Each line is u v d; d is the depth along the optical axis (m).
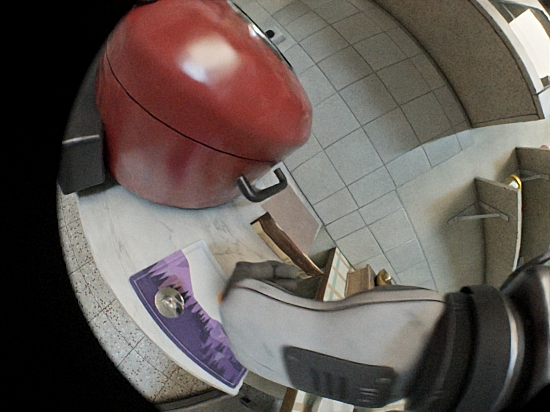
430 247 0.559
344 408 0.108
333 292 0.404
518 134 0.353
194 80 0.051
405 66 0.378
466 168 0.451
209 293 0.131
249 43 0.074
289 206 0.433
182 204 0.128
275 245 0.276
